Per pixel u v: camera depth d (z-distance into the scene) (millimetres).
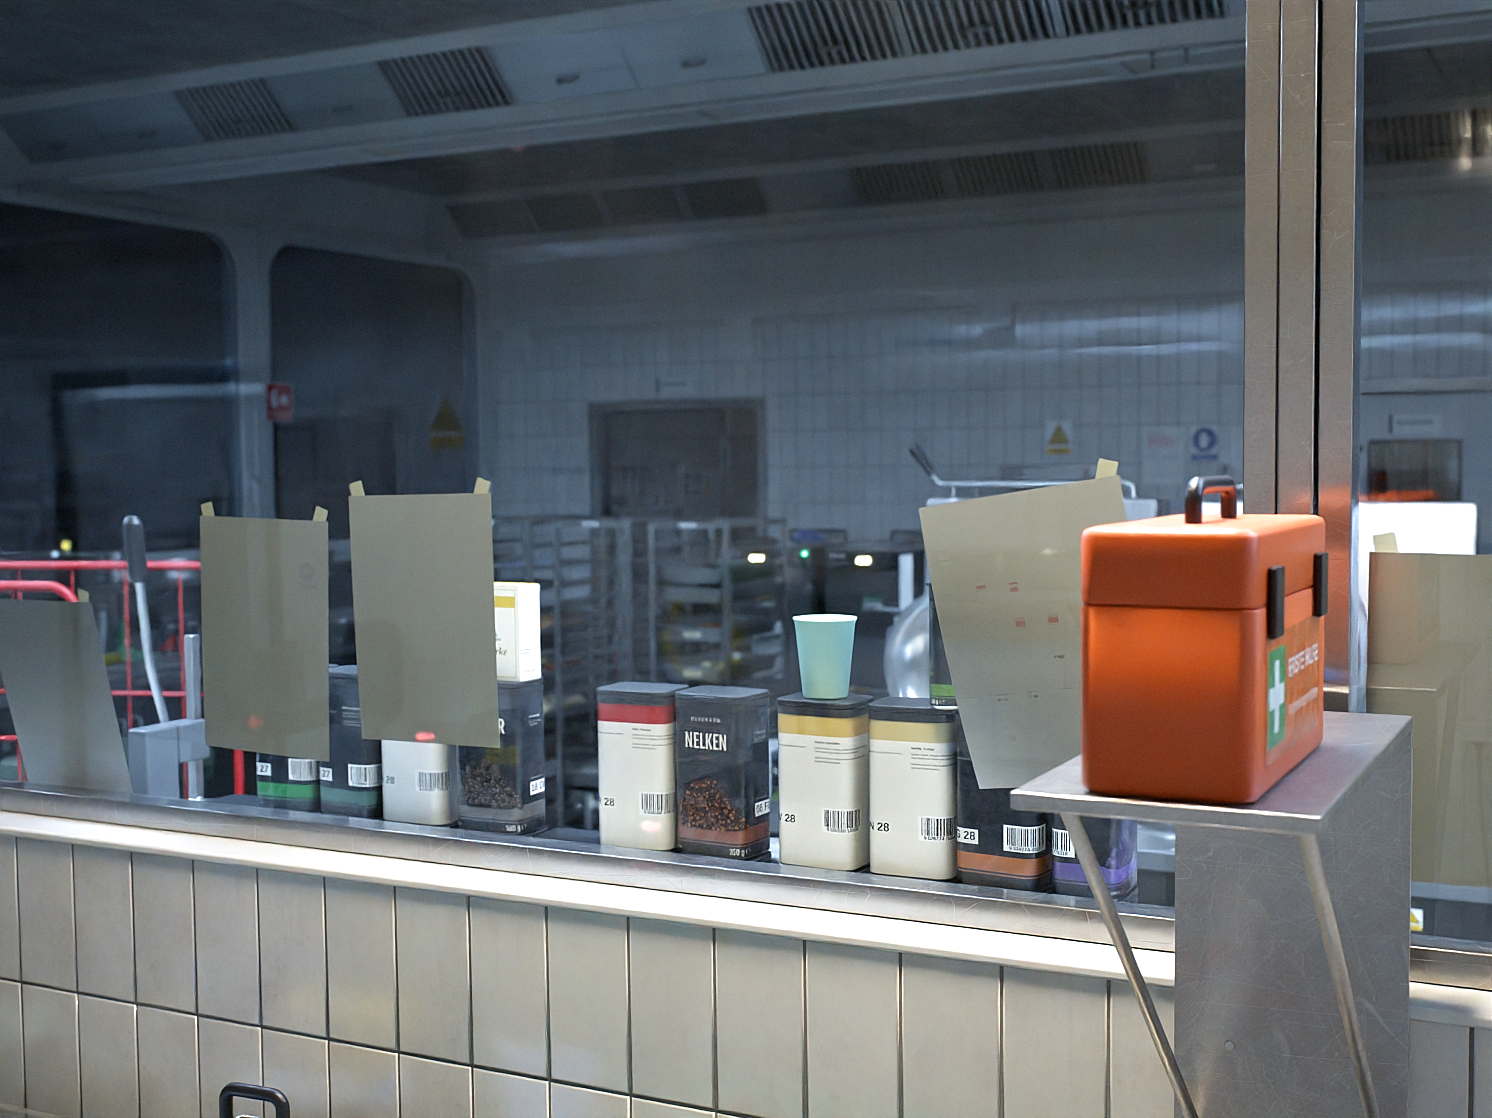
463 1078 1968
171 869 2159
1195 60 5388
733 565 7254
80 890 2235
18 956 2297
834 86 5731
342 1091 2052
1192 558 1108
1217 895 1556
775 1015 1779
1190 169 8103
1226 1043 1558
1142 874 4068
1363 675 4489
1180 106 7502
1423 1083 1493
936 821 1930
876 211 8904
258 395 9110
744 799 2041
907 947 1703
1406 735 1439
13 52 6300
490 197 9723
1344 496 1559
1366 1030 1504
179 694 4422
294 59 6403
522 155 8554
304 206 9197
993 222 9141
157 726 2616
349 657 8725
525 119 6276
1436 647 1556
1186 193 8209
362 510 2107
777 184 8982
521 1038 1928
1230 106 7510
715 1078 1819
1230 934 1553
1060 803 1147
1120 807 1129
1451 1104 1483
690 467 13189
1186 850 1567
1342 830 1503
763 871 1861
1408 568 1563
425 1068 1993
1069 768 1245
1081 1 5279
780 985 1775
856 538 9873
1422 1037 1491
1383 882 1490
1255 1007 1547
